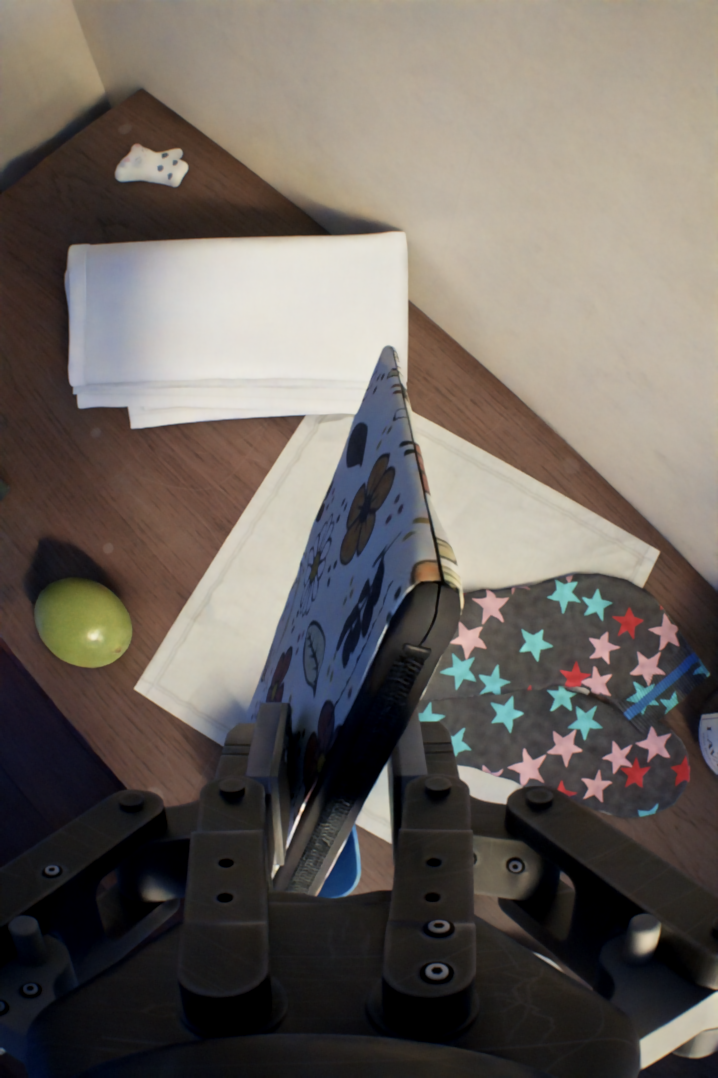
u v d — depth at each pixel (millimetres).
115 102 800
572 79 327
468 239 513
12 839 1320
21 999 108
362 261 563
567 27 301
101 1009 100
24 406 635
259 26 478
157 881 150
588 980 133
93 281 543
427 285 610
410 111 443
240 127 630
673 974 113
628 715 570
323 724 179
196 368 572
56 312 653
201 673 588
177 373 573
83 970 131
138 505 616
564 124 357
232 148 677
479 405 631
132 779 573
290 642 239
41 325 650
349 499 222
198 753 577
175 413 615
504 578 601
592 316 471
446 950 104
